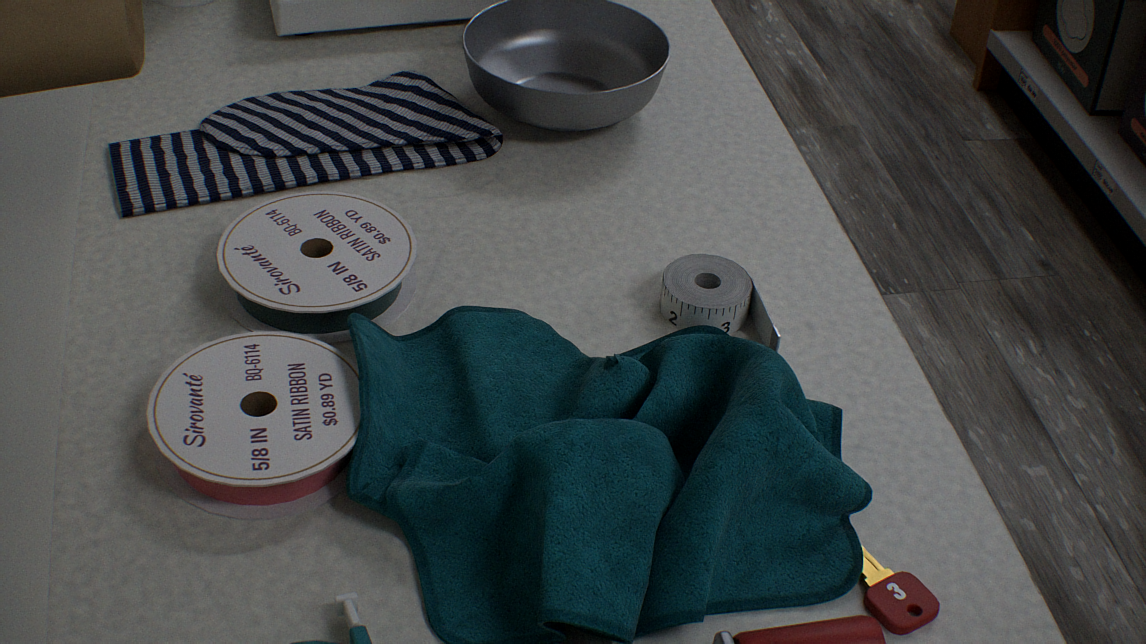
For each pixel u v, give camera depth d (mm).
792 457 562
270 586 543
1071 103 2474
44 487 545
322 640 511
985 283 2271
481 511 560
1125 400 2078
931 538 585
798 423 562
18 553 476
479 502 558
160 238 701
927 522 591
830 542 574
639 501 547
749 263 717
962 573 571
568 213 738
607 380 601
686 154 787
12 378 498
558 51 841
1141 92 2322
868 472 612
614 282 698
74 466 581
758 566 564
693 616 526
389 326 663
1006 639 546
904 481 609
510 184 754
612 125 804
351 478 571
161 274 680
